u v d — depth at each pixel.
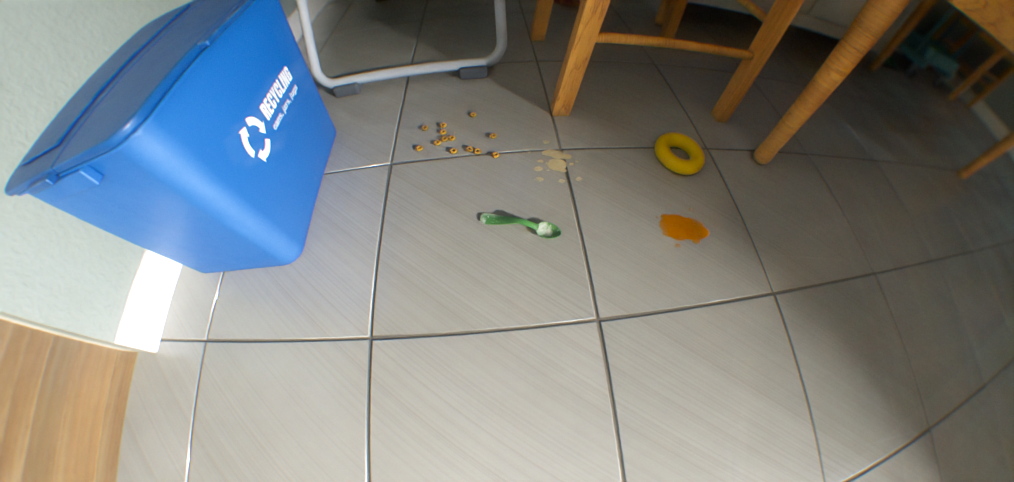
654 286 0.445
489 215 0.496
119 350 0.379
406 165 0.552
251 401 0.364
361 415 0.365
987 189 0.602
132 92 0.184
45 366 0.343
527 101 0.632
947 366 0.351
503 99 0.635
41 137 0.173
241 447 0.333
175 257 0.375
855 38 0.286
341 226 0.494
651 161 0.556
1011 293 0.408
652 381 0.385
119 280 0.333
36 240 0.203
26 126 0.176
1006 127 0.761
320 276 0.453
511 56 0.718
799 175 0.557
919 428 0.311
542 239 0.481
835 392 0.359
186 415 0.344
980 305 0.401
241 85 0.302
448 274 0.455
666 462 0.338
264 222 0.369
